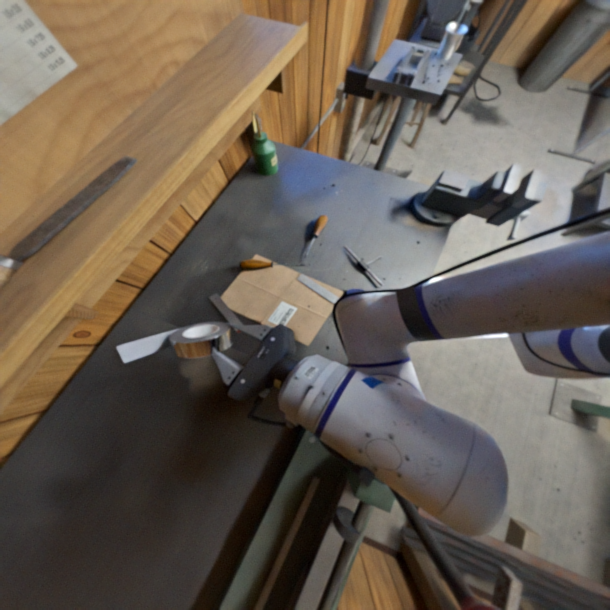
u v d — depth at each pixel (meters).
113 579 0.385
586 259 0.152
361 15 0.947
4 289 0.246
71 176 0.292
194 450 0.442
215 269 0.556
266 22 0.391
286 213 0.604
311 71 0.814
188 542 0.400
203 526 0.407
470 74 1.742
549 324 0.174
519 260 0.188
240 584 0.346
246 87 0.331
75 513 0.412
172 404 0.466
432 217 0.574
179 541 0.400
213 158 0.513
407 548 1.048
